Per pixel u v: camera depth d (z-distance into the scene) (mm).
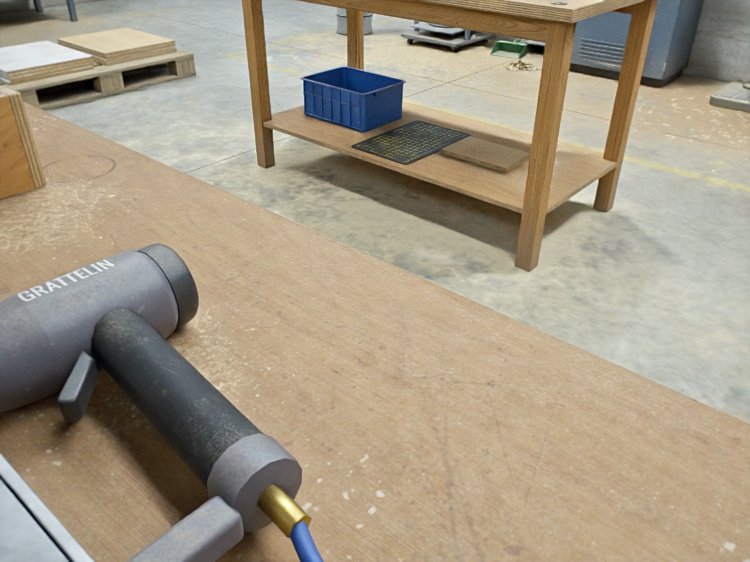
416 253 2355
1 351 372
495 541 331
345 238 2447
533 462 376
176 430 335
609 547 329
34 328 383
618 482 364
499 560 322
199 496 353
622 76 2387
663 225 2560
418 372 442
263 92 2838
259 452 309
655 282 2201
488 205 2700
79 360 385
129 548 326
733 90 3960
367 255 577
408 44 5213
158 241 595
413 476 366
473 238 2455
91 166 744
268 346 465
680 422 404
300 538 289
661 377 1785
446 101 3924
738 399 1713
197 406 338
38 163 683
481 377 438
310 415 406
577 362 453
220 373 440
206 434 324
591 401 419
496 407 414
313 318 495
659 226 2552
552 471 370
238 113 3695
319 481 362
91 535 332
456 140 2717
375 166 3048
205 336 474
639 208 2689
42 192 683
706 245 2425
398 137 2741
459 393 425
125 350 381
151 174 726
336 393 424
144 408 359
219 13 6275
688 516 345
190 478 363
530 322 1999
